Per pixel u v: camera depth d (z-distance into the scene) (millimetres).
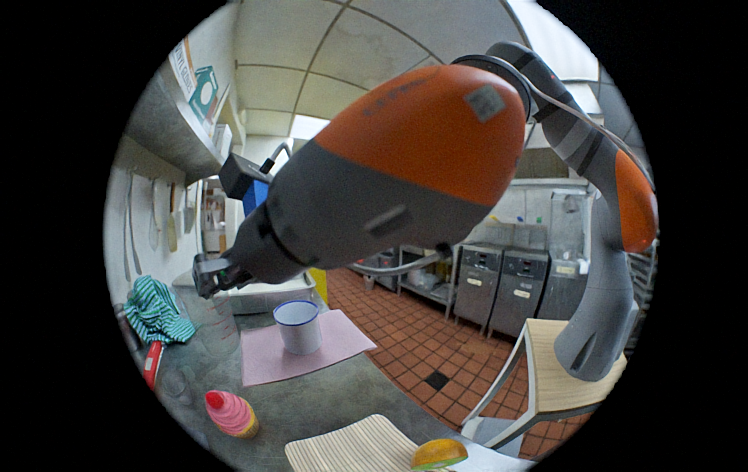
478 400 570
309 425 91
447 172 68
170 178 248
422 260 147
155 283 103
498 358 909
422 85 57
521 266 993
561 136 142
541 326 293
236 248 99
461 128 58
